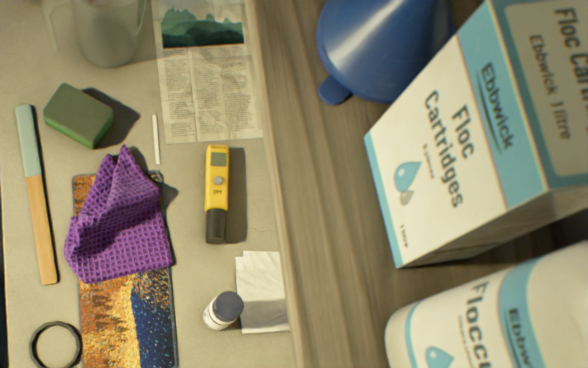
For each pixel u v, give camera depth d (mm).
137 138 872
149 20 911
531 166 276
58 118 840
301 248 417
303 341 404
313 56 447
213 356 813
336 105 440
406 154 381
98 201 837
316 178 428
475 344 300
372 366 403
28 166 853
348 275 415
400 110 380
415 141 368
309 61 446
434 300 347
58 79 887
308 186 427
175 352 810
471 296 305
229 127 879
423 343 350
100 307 819
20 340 809
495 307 282
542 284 252
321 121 437
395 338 385
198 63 898
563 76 280
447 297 332
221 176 839
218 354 814
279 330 814
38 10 909
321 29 443
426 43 407
